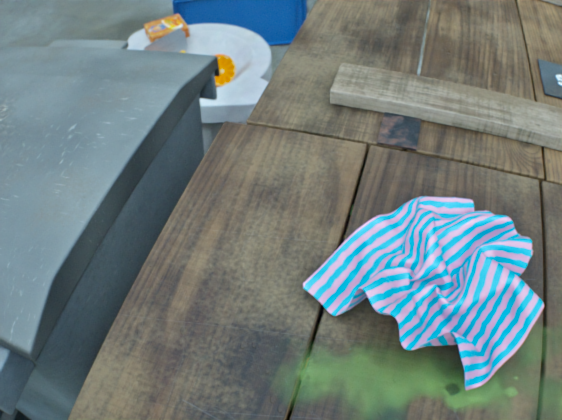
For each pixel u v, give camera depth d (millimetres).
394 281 389
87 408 348
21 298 441
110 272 583
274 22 2319
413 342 358
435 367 370
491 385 355
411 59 641
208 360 378
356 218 467
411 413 347
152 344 387
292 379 368
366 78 577
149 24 1708
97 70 683
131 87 639
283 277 427
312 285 402
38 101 634
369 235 435
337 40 672
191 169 768
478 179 498
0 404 432
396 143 528
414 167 509
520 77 621
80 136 578
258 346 386
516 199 480
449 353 377
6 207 506
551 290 409
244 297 415
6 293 445
